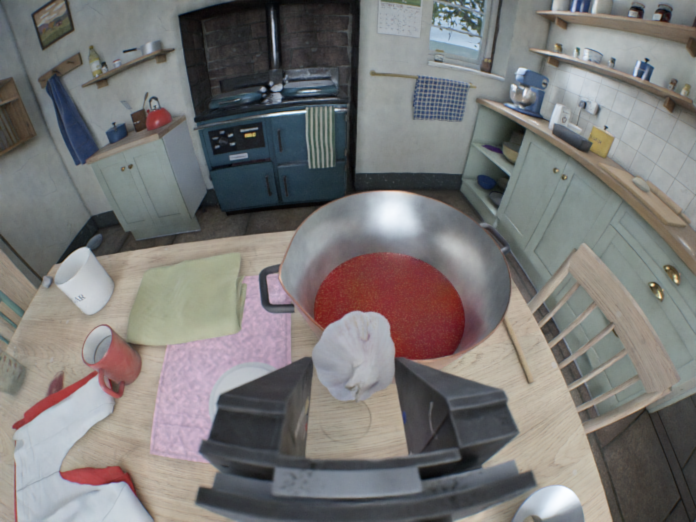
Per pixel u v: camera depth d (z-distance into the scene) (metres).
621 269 0.758
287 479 0.052
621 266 0.757
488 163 2.067
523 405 0.319
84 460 0.197
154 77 1.149
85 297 0.367
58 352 0.316
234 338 0.398
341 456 0.285
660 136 0.640
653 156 0.723
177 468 0.240
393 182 2.161
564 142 0.998
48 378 0.269
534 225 1.355
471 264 0.414
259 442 0.064
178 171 1.433
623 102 0.805
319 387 0.355
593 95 1.009
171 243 1.709
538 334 0.409
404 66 1.441
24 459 0.139
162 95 1.267
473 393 0.081
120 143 1.149
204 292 0.433
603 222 0.838
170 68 1.147
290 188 1.785
